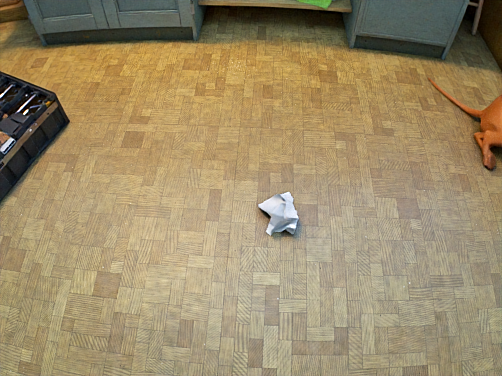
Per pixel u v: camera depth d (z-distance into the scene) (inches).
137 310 38.47
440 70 60.83
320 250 42.51
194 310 38.64
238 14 68.59
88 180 47.59
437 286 39.80
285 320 38.12
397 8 54.40
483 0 61.68
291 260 41.85
